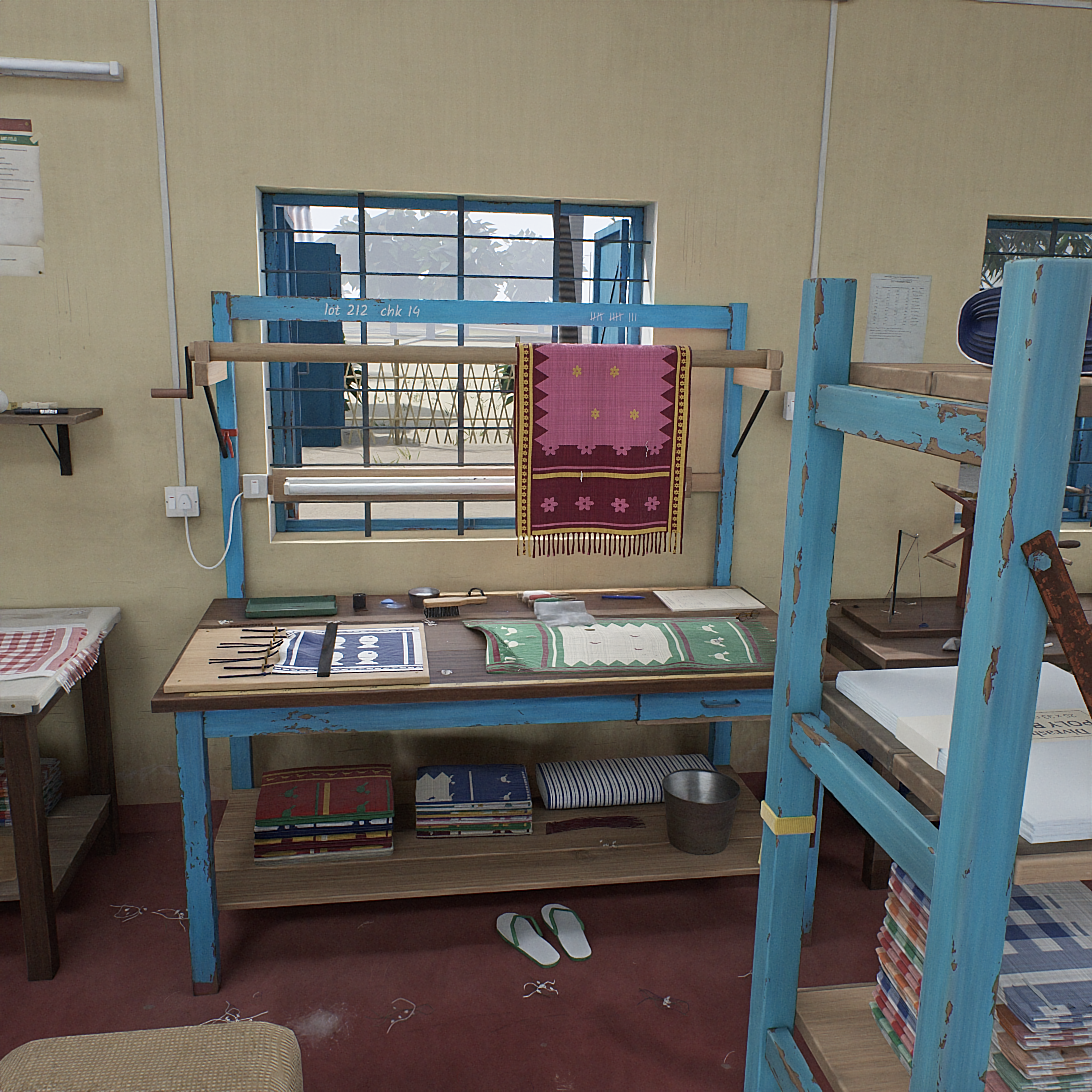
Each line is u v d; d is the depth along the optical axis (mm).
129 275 2889
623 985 2558
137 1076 1257
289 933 2746
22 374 2904
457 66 2899
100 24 2738
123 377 2948
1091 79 3193
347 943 2707
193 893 2425
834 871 3111
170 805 3260
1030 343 638
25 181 2793
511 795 2852
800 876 1093
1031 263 635
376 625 2784
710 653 2654
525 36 2909
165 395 2680
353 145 2904
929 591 3509
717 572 3318
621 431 2865
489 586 3260
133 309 2911
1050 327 637
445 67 2895
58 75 2725
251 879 2624
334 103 2871
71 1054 1294
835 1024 1109
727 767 3341
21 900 2477
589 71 2957
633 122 3008
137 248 2877
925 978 776
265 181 2889
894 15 3055
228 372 2942
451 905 2892
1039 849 741
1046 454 656
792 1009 1130
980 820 712
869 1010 1132
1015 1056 849
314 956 2650
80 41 2740
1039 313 634
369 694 2340
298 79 2843
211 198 2877
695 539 3333
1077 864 732
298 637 2612
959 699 723
